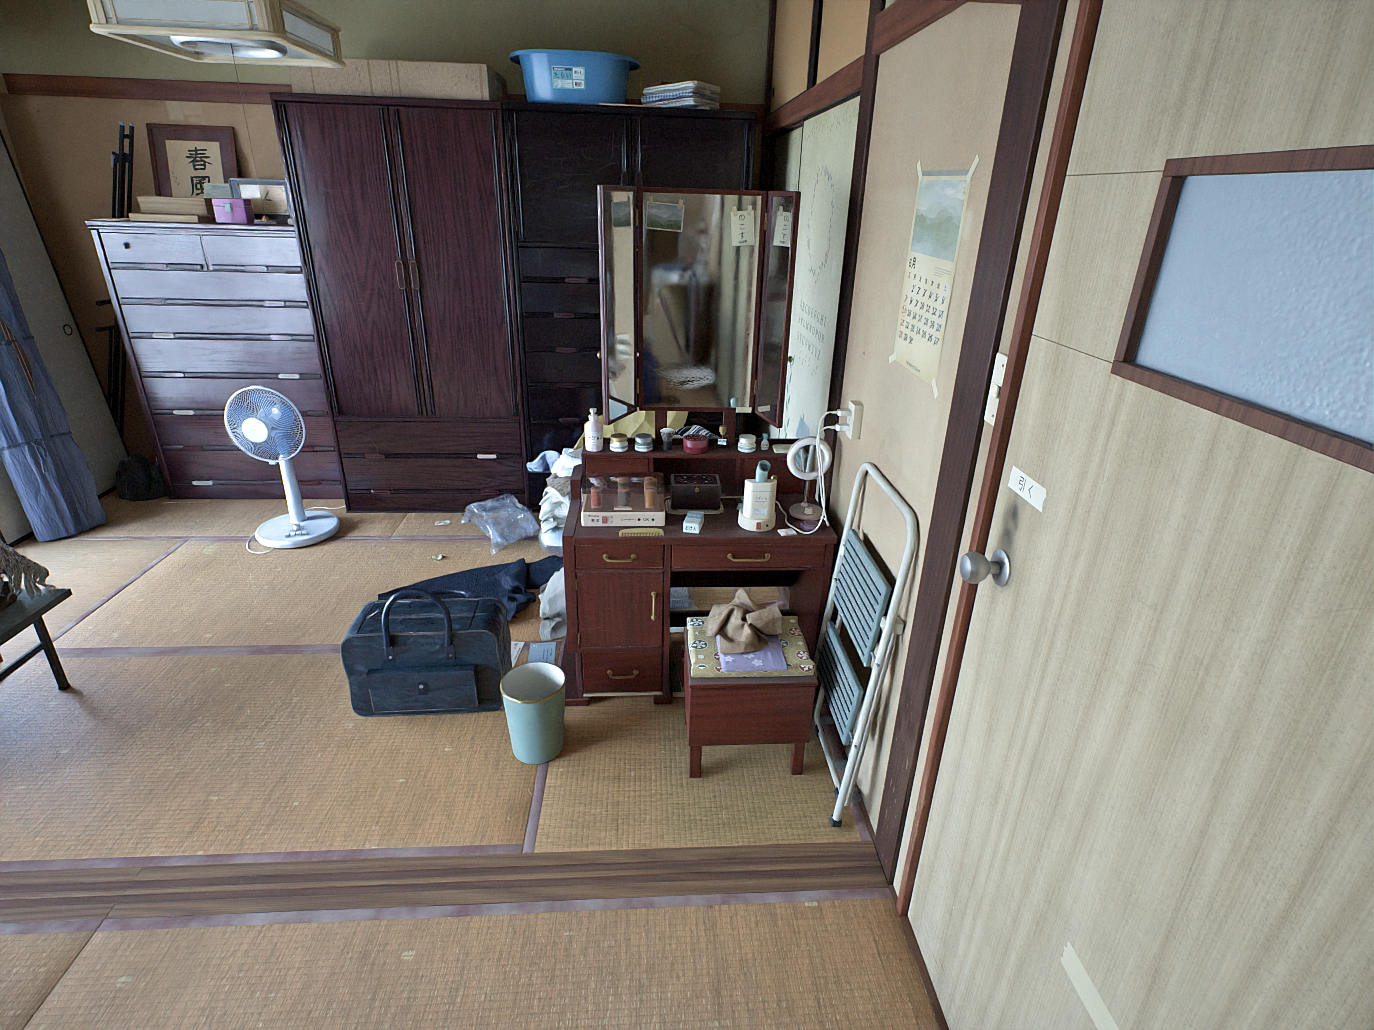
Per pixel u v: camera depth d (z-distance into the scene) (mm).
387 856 1712
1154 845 824
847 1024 1393
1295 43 645
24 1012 1370
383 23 3213
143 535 3222
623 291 2009
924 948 1503
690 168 3004
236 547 3142
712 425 3465
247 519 3408
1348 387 611
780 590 2931
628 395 2151
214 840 1740
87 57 3190
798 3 2767
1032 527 1083
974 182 1265
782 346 2000
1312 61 628
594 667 2187
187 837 1746
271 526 3247
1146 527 837
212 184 3366
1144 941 840
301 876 1659
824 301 2368
